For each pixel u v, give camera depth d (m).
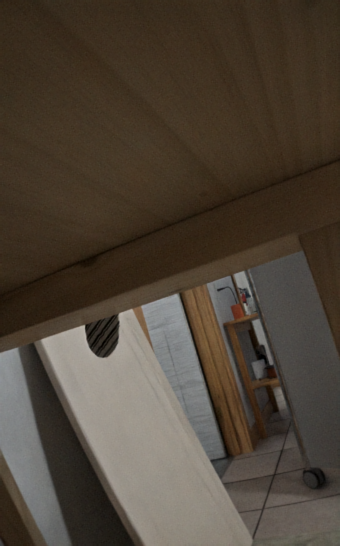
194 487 0.887
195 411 2.058
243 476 1.642
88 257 0.313
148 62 0.121
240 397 2.082
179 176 0.216
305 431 1.294
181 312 2.135
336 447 1.191
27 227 0.221
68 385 0.730
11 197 0.182
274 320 1.363
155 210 0.256
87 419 0.718
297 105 0.172
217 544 0.811
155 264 0.293
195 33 0.113
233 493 1.477
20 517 0.435
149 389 0.995
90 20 0.097
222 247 0.276
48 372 0.726
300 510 1.151
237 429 2.010
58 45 0.103
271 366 2.351
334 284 0.253
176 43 0.116
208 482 0.957
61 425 0.787
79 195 0.203
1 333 0.341
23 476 0.639
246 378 2.223
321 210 0.255
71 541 0.673
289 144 0.212
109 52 0.112
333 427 1.196
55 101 0.126
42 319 0.325
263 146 0.207
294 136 0.204
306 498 1.226
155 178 0.210
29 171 0.165
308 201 0.258
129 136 0.163
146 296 0.342
